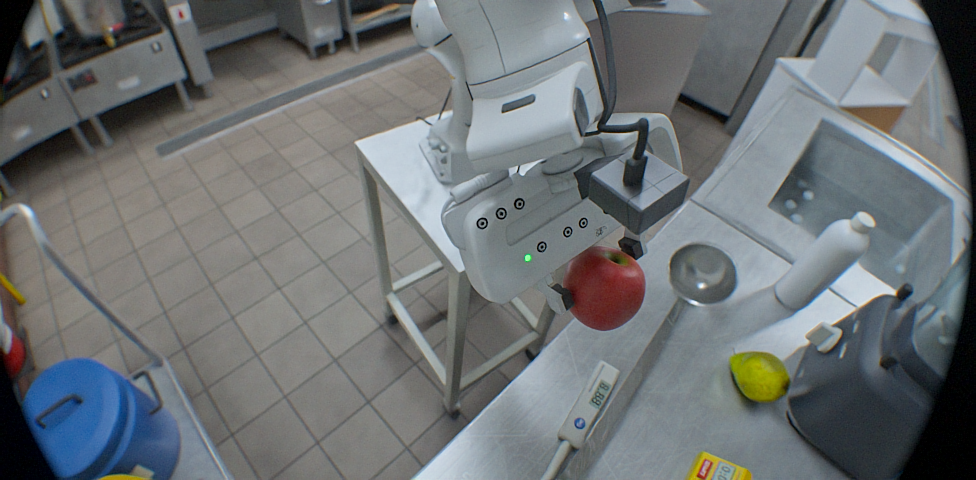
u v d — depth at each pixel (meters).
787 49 2.144
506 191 0.293
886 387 0.416
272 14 2.880
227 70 2.741
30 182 1.939
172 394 1.166
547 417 0.540
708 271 0.677
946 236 0.884
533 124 0.226
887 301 0.491
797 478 0.493
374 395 1.410
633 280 0.331
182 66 2.212
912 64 1.620
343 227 1.893
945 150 2.877
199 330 1.508
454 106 0.811
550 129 0.221
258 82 2.655
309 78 2.716
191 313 1.551
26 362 1.085
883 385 0.419
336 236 1.856
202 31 2.661
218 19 2.905
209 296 1.607
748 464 0.507
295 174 2.102
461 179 0.898
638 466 0.503
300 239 1.831
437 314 1.634
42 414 0.757
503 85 0.260
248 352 1.472
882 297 0.506
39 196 1.879
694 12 1.580
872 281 0.735
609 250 0.363
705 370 0.595
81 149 2.134
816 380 0.510
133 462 0.872
